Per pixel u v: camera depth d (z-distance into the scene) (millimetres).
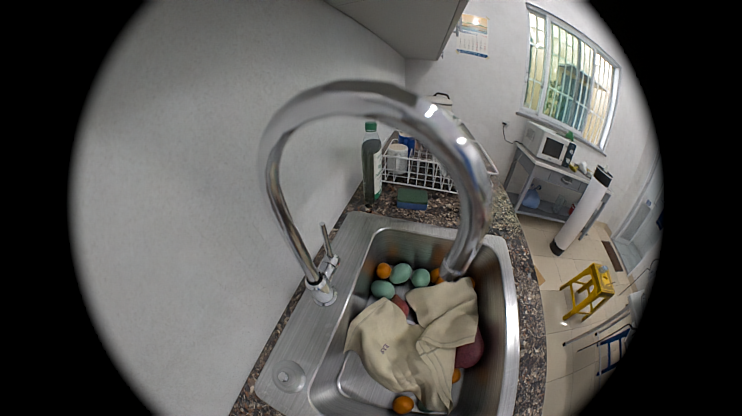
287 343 248
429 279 469
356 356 350
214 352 132
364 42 442
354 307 372
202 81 102
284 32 173
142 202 71
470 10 728
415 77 1345
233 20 93
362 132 595
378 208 544
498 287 320
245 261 213
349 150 518
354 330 342
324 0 198
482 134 1442
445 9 216
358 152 594
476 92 1221
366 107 78
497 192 578
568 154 819
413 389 242
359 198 588
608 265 645
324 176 407
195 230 135
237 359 170
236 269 196
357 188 633
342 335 314
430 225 471
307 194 353
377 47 564
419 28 388
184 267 118
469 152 76
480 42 903
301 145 303
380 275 510
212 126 135
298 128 103
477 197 87
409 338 339
